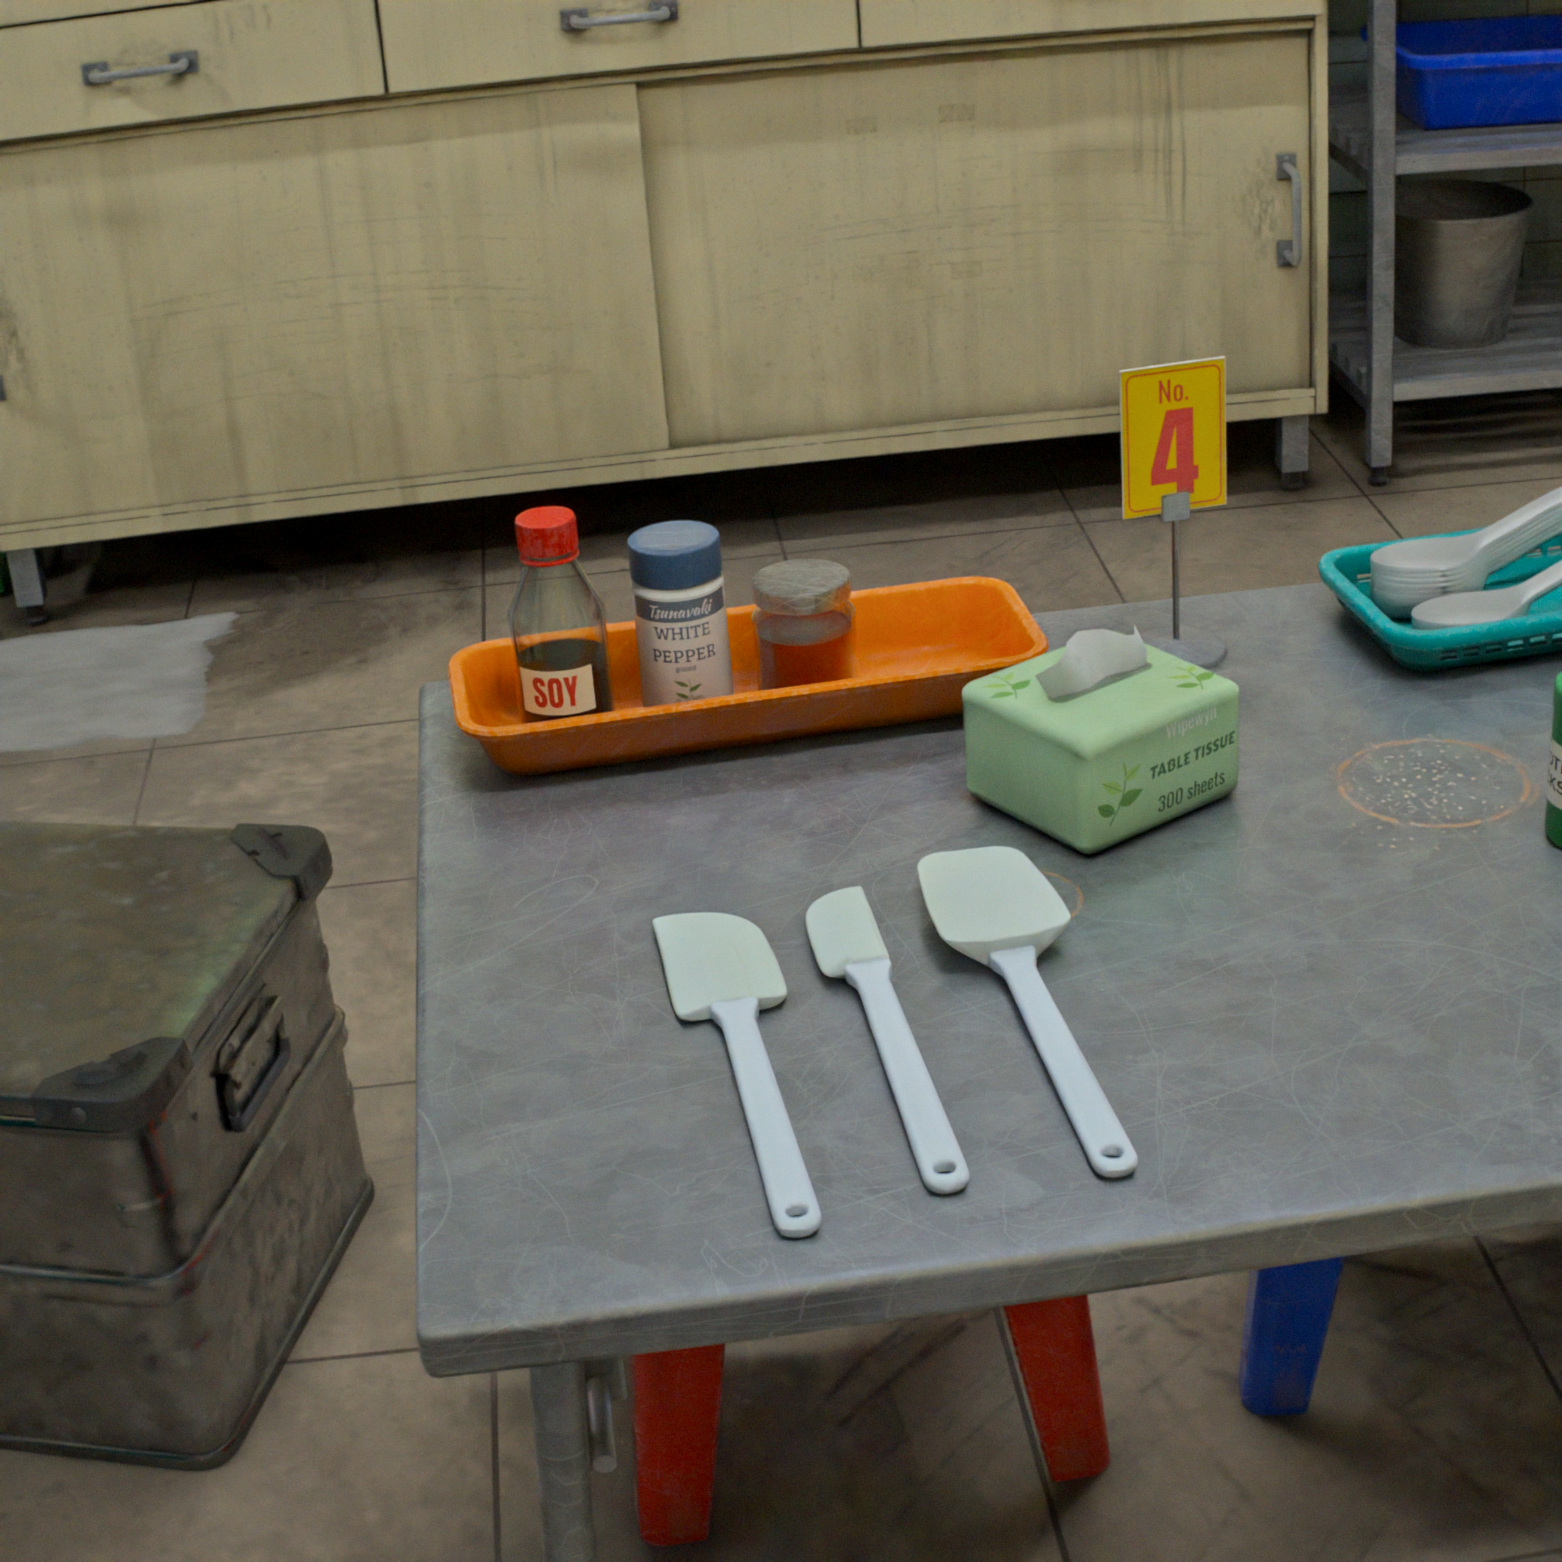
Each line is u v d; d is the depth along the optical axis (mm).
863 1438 1980
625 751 1388
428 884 1300
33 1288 1924
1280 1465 1917
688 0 3219
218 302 3342
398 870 2838
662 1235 1032
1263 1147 1057
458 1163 1085
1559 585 1457
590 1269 1015
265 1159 2051
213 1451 1986
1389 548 1505
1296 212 3408
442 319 3388
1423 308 3677
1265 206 3459
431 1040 1171
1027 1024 1139
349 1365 2094
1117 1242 1011
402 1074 2477
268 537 3758
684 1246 1025
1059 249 3456
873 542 3579
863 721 1408
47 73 3163
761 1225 1034
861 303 3459
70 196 3257
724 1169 1069
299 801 3001
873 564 3510
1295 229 3420
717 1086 1124
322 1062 2168
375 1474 1974
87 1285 1911
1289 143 3424
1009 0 3262
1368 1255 2133
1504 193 3735
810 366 3491
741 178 3366
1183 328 3524
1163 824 1306
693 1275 1008
